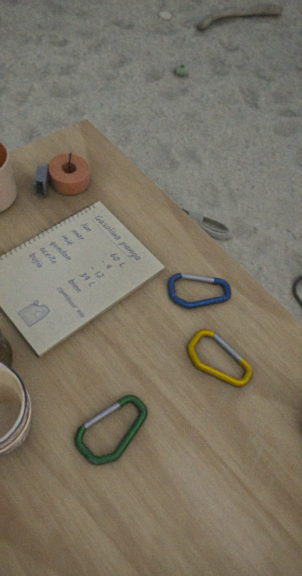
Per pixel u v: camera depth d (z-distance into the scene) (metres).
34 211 0.585
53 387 0.466
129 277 0.538
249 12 2.416
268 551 0.413
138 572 0.390
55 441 0.438
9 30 2.063
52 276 0.524
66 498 0.413
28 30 2.085
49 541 0.393
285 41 2.362
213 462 0.449
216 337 0.516
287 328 0.545
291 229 1.649
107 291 0.523
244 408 0.483
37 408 0.453
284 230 1.641
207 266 0.577
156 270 0.549
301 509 0.437
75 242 0.554
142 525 0.410
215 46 2.239
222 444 0.459
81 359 0.487
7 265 0.523
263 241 1.598
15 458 0.425
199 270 0.572
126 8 2.312
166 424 0.462
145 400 0.473
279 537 0.421
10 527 0.395
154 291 0.546
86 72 1.977
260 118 1.978
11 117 1.756
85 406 0.461
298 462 0.460
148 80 2.009
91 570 0.386
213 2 2.476
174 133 1.841
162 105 1.928
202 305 0.537
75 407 0.459
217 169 1.763
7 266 0.522
